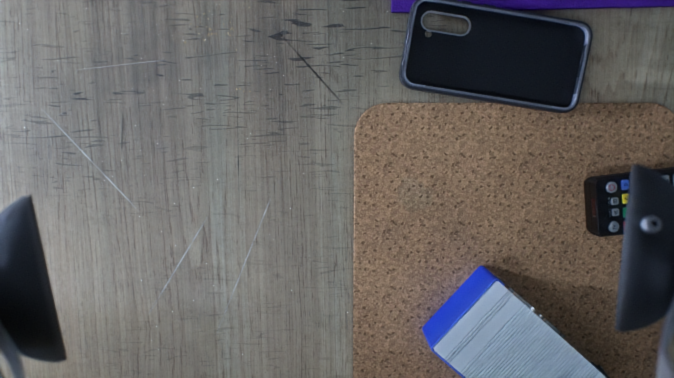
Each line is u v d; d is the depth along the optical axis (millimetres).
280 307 453
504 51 425
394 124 433
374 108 432
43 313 103
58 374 459
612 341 453
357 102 435
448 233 443
